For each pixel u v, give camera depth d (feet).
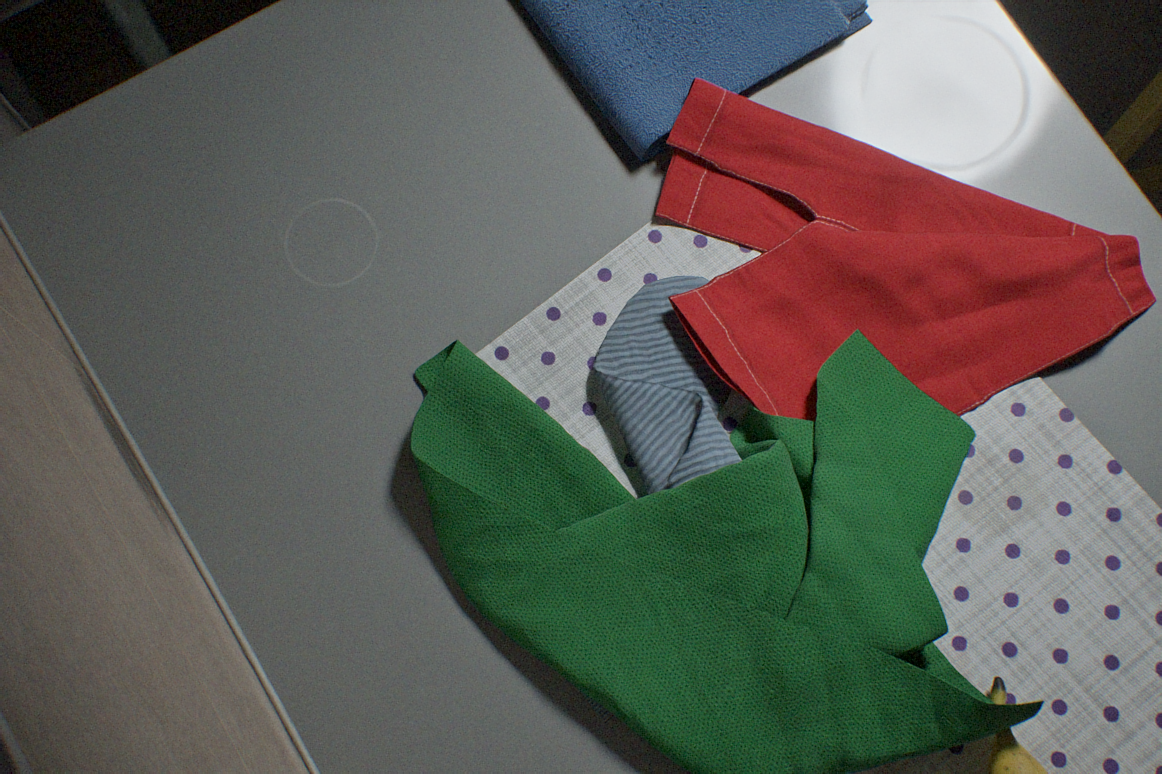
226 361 2.780
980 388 2.773
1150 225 2.870
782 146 2.848
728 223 2.843
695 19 2.924
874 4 2.973
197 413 2.756
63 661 1.571
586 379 2.773
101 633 1.781
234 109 2.899
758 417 2.690
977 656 2.664
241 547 2.699
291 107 2.902
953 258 2.761
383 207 2.857
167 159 2.873
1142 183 5.588
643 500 2.628
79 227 2.837
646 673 2.586
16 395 2.091
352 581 2.687
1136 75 6.163
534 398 2.763
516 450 2.715
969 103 2.925
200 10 6.171
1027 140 2.909
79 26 6.144
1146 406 2.786
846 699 2.557
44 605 1.622
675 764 2.620
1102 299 2.781
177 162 2.872
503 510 2.624
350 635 2.664
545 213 2.859
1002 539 2.714
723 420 2.759
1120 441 2.770
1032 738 2.633
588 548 2.625
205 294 2.810
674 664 2.591
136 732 1.682
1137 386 2.795
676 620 2.607
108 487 2.328
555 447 2.695
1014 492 2.735
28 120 5.024
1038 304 2.769
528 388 2.768
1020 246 2.764
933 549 2.708
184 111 2.896
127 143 2.879
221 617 2.625
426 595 2.683
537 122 2.904
